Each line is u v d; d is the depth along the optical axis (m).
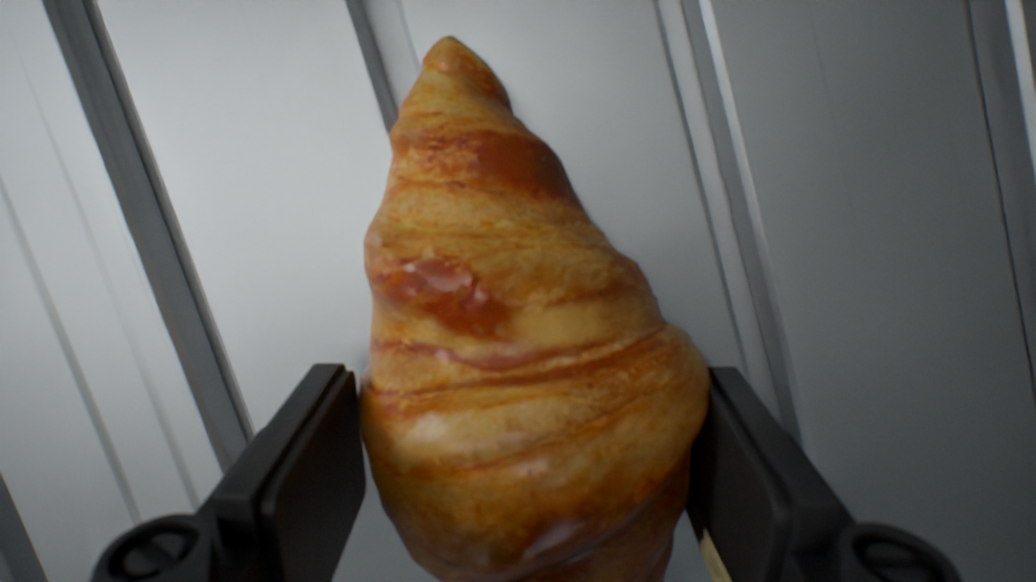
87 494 0.130
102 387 0.126
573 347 0.091
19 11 0.116
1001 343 0.123
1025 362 0.124
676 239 0.121
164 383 0.126
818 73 0.116
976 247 0.120
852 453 0.127
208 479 0.129
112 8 0.115
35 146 0.119
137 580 0.065
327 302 0.123
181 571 0.064
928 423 0.126
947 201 0.119
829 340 0.123
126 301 0.124
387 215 0.099
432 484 0.087
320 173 0.119
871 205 0.119
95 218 0.121
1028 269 0.128
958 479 0.127
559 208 0.098
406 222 0.095
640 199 0.120
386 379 0.098
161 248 0.128
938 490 0.128
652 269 0.122
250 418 0.127
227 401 0.136
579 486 0.083
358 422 0.111
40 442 0.128
